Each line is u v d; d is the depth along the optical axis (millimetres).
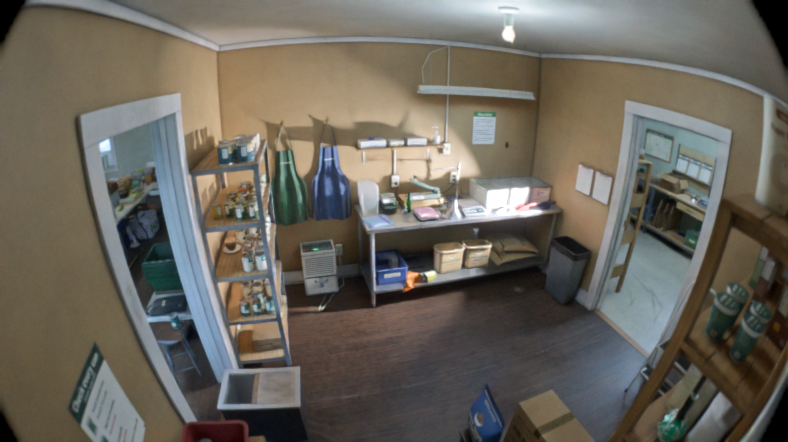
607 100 2780
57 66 559
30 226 509
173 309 2482
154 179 5202
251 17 1708
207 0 1160
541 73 3643
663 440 700
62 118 642
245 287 2660
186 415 1291
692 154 4358
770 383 295
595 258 3231
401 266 3695
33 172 520
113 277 943
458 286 3849
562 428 1364
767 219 401
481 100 3625
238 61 2848
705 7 587
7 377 287
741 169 1515
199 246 2055
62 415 471
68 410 508
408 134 3575
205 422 1185
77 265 729
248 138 2236
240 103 3012
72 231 718
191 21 1497
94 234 850
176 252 1984
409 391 2515
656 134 5118
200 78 2249
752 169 1406
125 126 1055
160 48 1391
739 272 1590
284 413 1932
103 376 746
